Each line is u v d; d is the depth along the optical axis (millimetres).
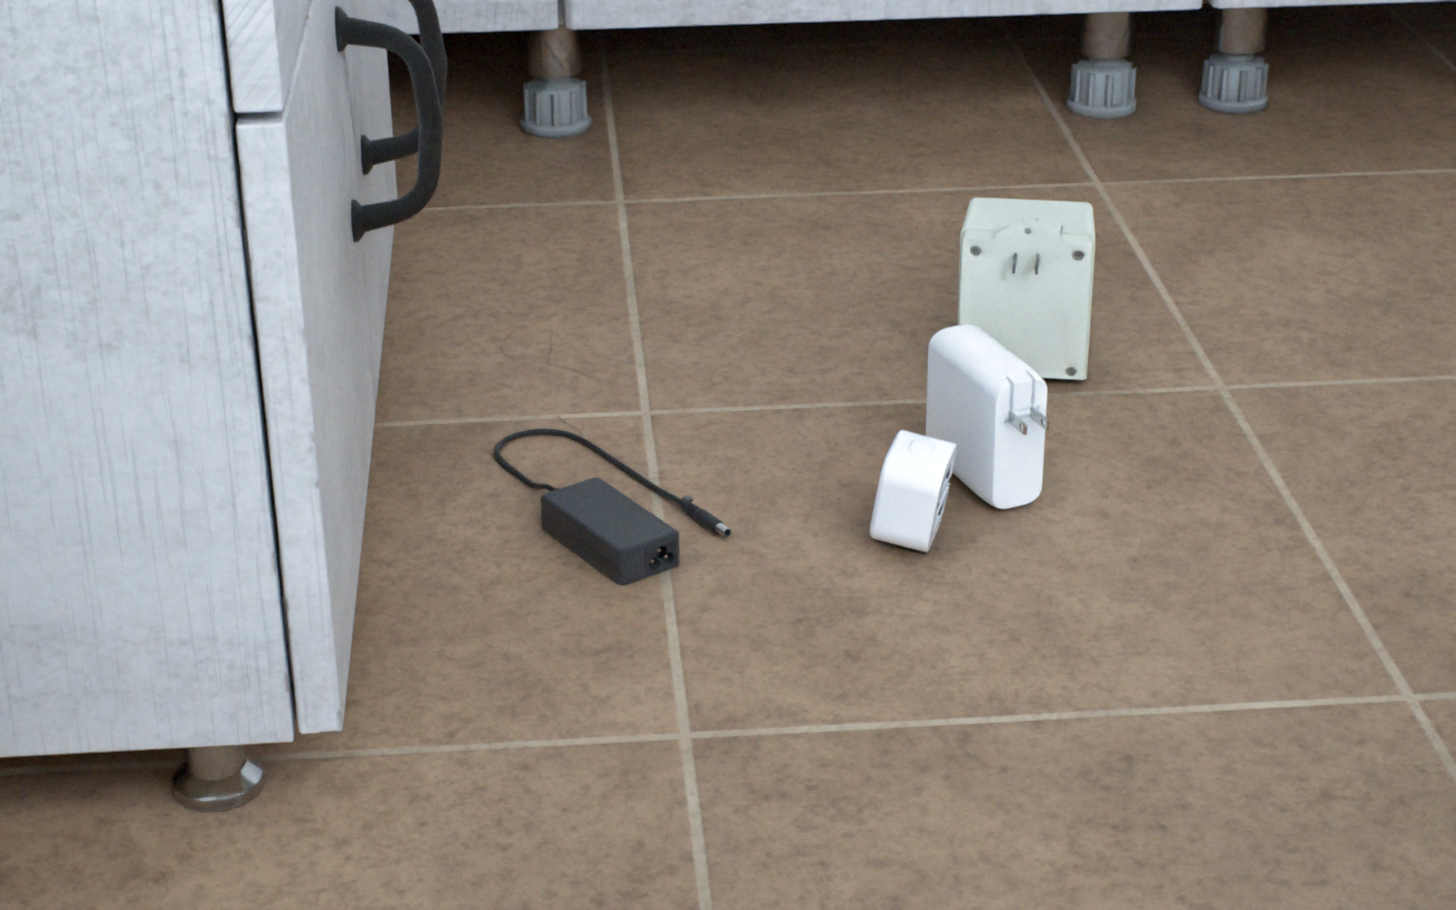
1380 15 2072
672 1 1711
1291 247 1618
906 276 1580
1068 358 1423
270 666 1000
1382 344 1481
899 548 1262
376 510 1303
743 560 1252
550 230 1655
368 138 1277
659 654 1172
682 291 1561
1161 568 1242
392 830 1047
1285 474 1332
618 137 1818
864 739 1106
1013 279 1406
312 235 986
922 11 1729
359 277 1222
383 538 1276
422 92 1164
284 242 920
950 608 1208
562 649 1177
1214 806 1058
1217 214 1671
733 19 1720
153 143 897
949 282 1571
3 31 874
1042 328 1417
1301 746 1098
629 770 1086
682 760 1093
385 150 1272
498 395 1428
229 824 1052
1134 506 1301
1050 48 1999
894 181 1732
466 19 1706
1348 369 1450
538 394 1428
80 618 983
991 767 1086
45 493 957
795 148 1794
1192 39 2018
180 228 912
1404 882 1009
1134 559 1250
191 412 947
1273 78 1927
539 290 1565
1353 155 1772
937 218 1669
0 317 922
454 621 1201
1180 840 1036
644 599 1218
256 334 952
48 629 984
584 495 1274
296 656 1002
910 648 1175
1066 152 1782
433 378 1449
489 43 2024
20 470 952
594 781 1079
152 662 995
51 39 876
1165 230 1646
